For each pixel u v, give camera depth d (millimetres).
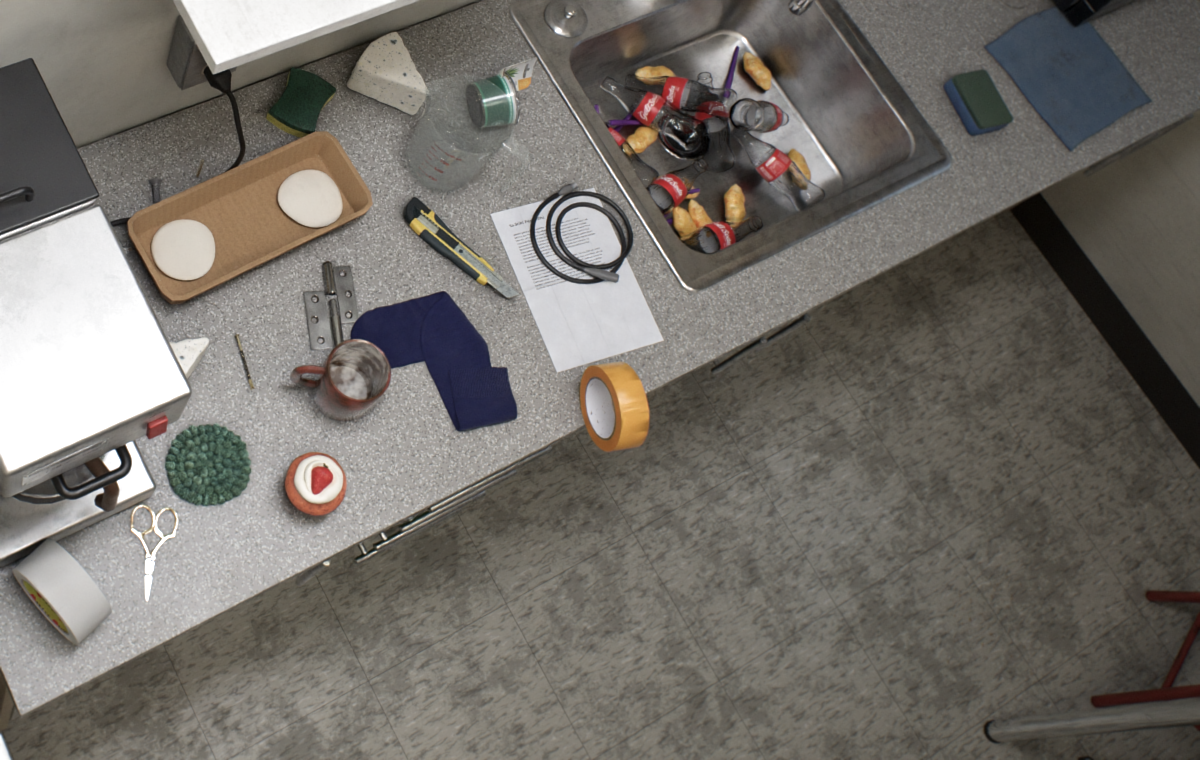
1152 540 2955
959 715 2706
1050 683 2771
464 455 1790
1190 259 2905
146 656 2468
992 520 2904
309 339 1817
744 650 2681
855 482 2882
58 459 1287
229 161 1910
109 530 1664
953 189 2126
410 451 1779
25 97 1406
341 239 1891
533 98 2051
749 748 2601
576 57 2159
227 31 1343
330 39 1979
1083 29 2314
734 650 2677
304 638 2534
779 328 3007
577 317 1907
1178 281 2947
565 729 2552
